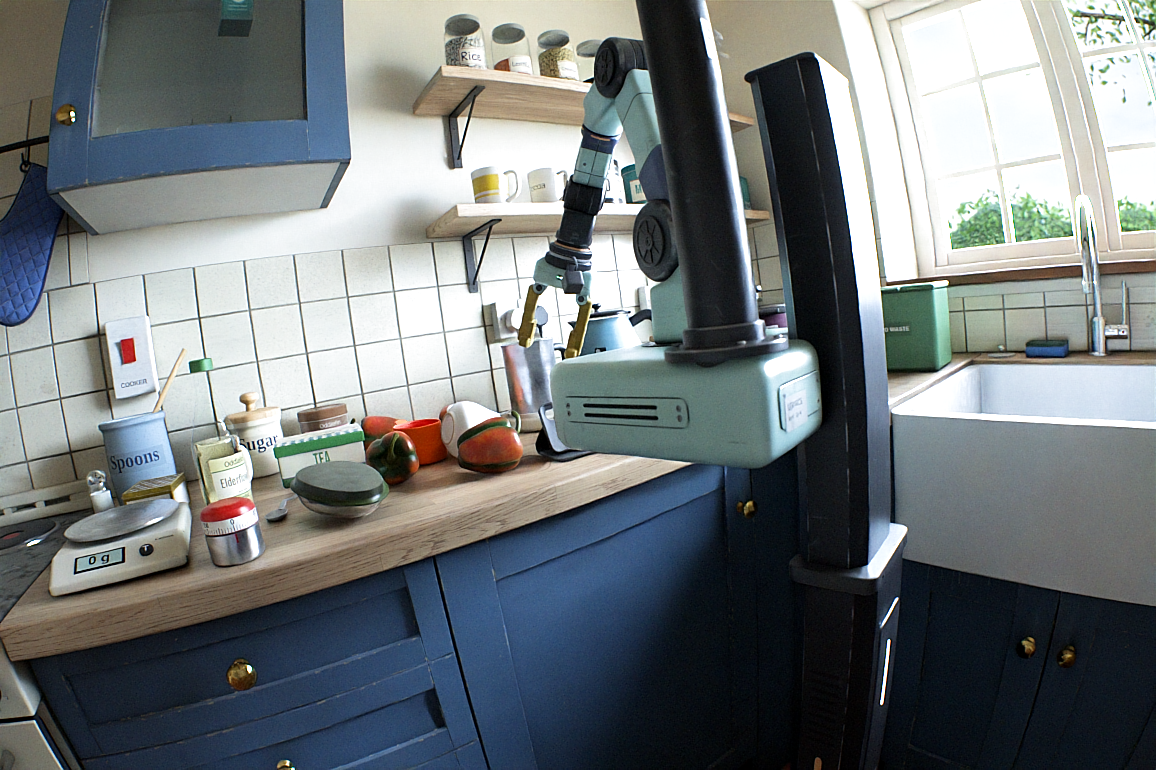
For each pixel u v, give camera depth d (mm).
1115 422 491
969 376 968
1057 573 559
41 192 658
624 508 766
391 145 1124
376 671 565
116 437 716
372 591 566
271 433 896
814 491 436
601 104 600
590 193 715
